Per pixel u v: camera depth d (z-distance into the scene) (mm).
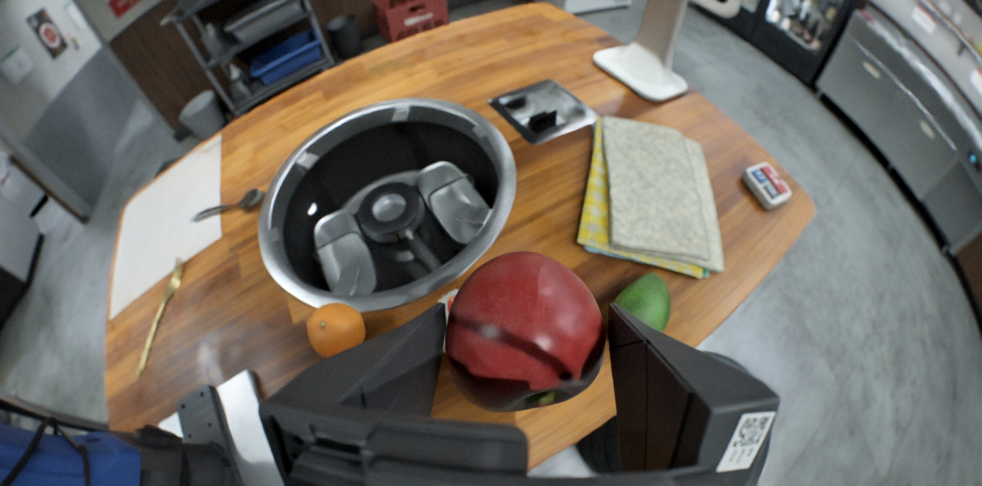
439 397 310
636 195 377
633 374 96
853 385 739
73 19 1376
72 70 1516
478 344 114
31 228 1646
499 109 494
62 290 1413
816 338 872
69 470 82
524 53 579
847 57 1110
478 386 114
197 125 1666
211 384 329
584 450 813
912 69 636
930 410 493
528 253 136
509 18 669
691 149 417
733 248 349
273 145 524
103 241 1556
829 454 652
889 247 961
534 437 283
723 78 1653
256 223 440
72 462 87
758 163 410
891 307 822
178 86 1629
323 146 530
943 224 754
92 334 1198
